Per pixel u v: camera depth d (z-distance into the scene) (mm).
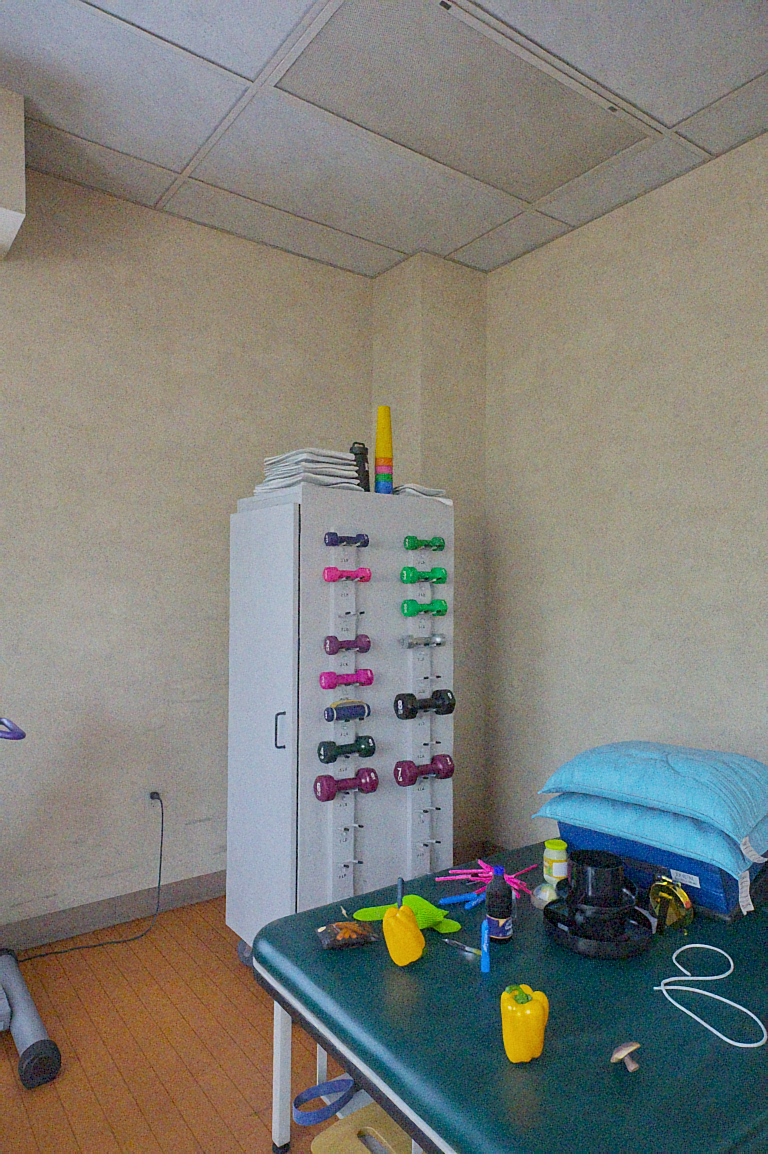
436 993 1492
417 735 2449
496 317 3531
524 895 1955
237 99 2349
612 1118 1154
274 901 2275
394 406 3501
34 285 2754
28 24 2070
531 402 3343
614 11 2004
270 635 2318
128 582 2944
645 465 2861
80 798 2837
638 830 1904
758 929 1789
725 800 1806
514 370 3431
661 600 2799
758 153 2536
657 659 2811
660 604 2802
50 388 2781
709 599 2645
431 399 3381
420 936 1598
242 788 2470
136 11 2014
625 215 2955
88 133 2536
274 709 2291
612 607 2977
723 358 2616
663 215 2819
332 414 3512
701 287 2688
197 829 3110
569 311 3174
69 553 2815
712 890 1820
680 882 1880
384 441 2487
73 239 2835
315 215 3049
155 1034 2203
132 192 2896
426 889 1990
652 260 2852
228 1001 2369
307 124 2467
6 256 2701
